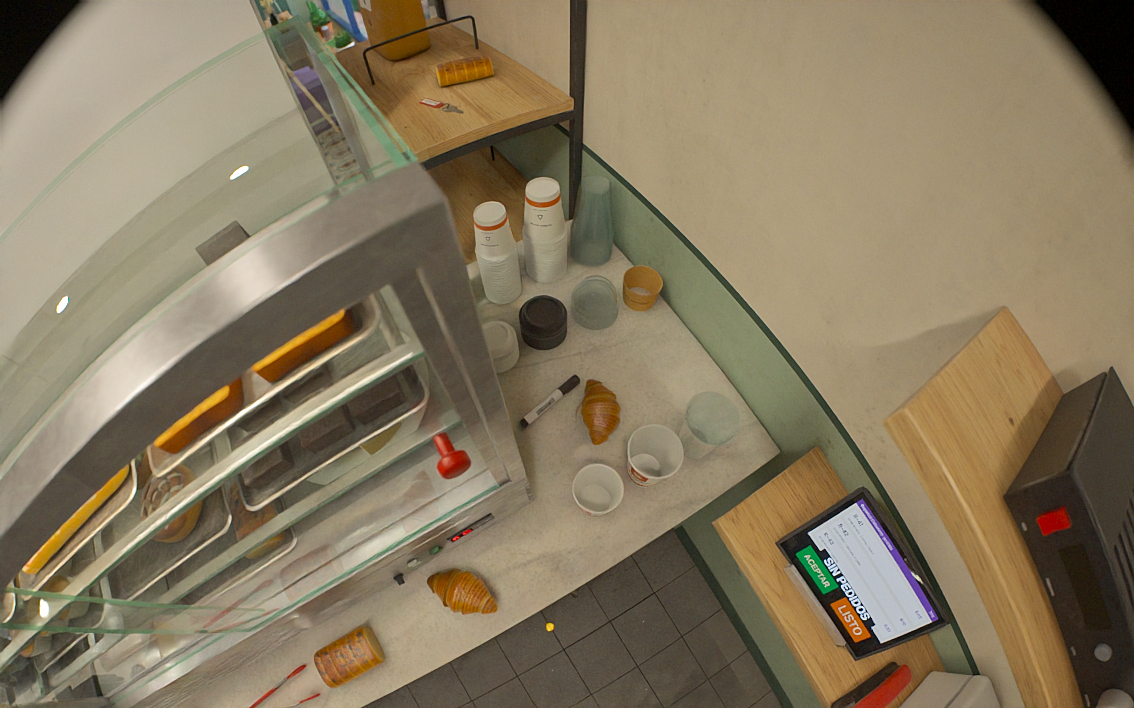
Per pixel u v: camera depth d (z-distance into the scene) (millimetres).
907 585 483
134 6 199
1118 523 146
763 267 587
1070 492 162
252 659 644
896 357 449
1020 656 202
